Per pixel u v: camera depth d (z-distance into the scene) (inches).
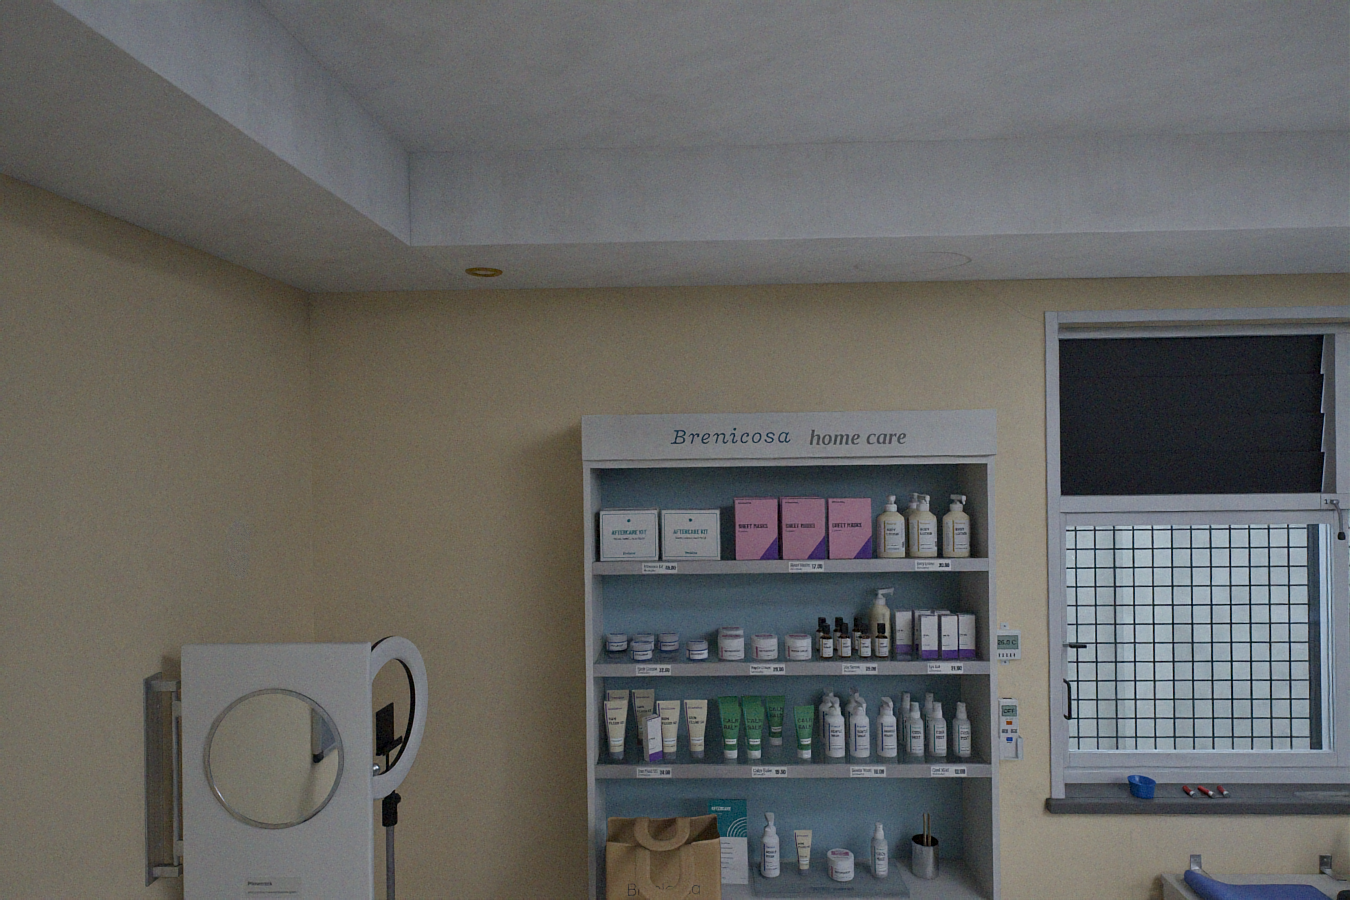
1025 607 85.52
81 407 54.85
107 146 44.65
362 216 58.66
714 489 85.17
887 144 66.51
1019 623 85.54
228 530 71.69
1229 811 83.95
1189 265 79.66
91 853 55.31
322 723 60.67
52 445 52.36
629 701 85.47
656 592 85.36
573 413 86.55
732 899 77.66
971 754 81.66
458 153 67.34
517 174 67.23
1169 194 65.99
